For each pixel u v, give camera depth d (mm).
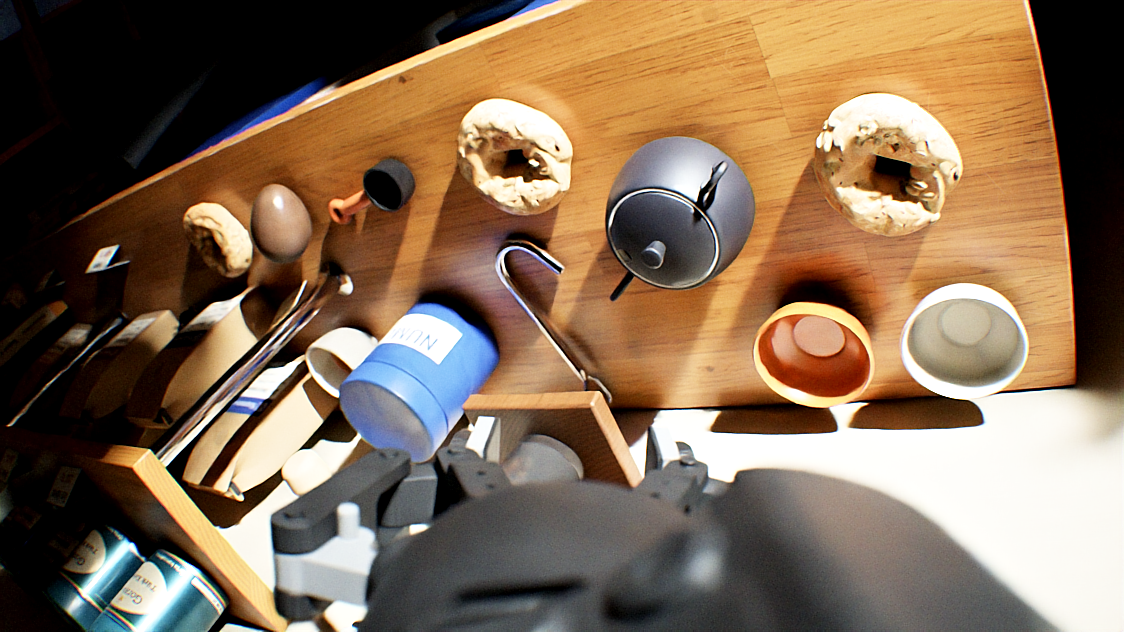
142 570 613
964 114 423
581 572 97
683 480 189
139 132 981
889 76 433
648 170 487
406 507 210
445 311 713
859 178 456
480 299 711
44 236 1139
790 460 572
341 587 161
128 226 936
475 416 592
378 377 647
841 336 551
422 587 103
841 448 557
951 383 505
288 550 162
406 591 105
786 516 63
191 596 607
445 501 213
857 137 433
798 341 571
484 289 700
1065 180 694
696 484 196
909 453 521
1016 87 396
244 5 1180
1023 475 452
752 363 613
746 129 498
